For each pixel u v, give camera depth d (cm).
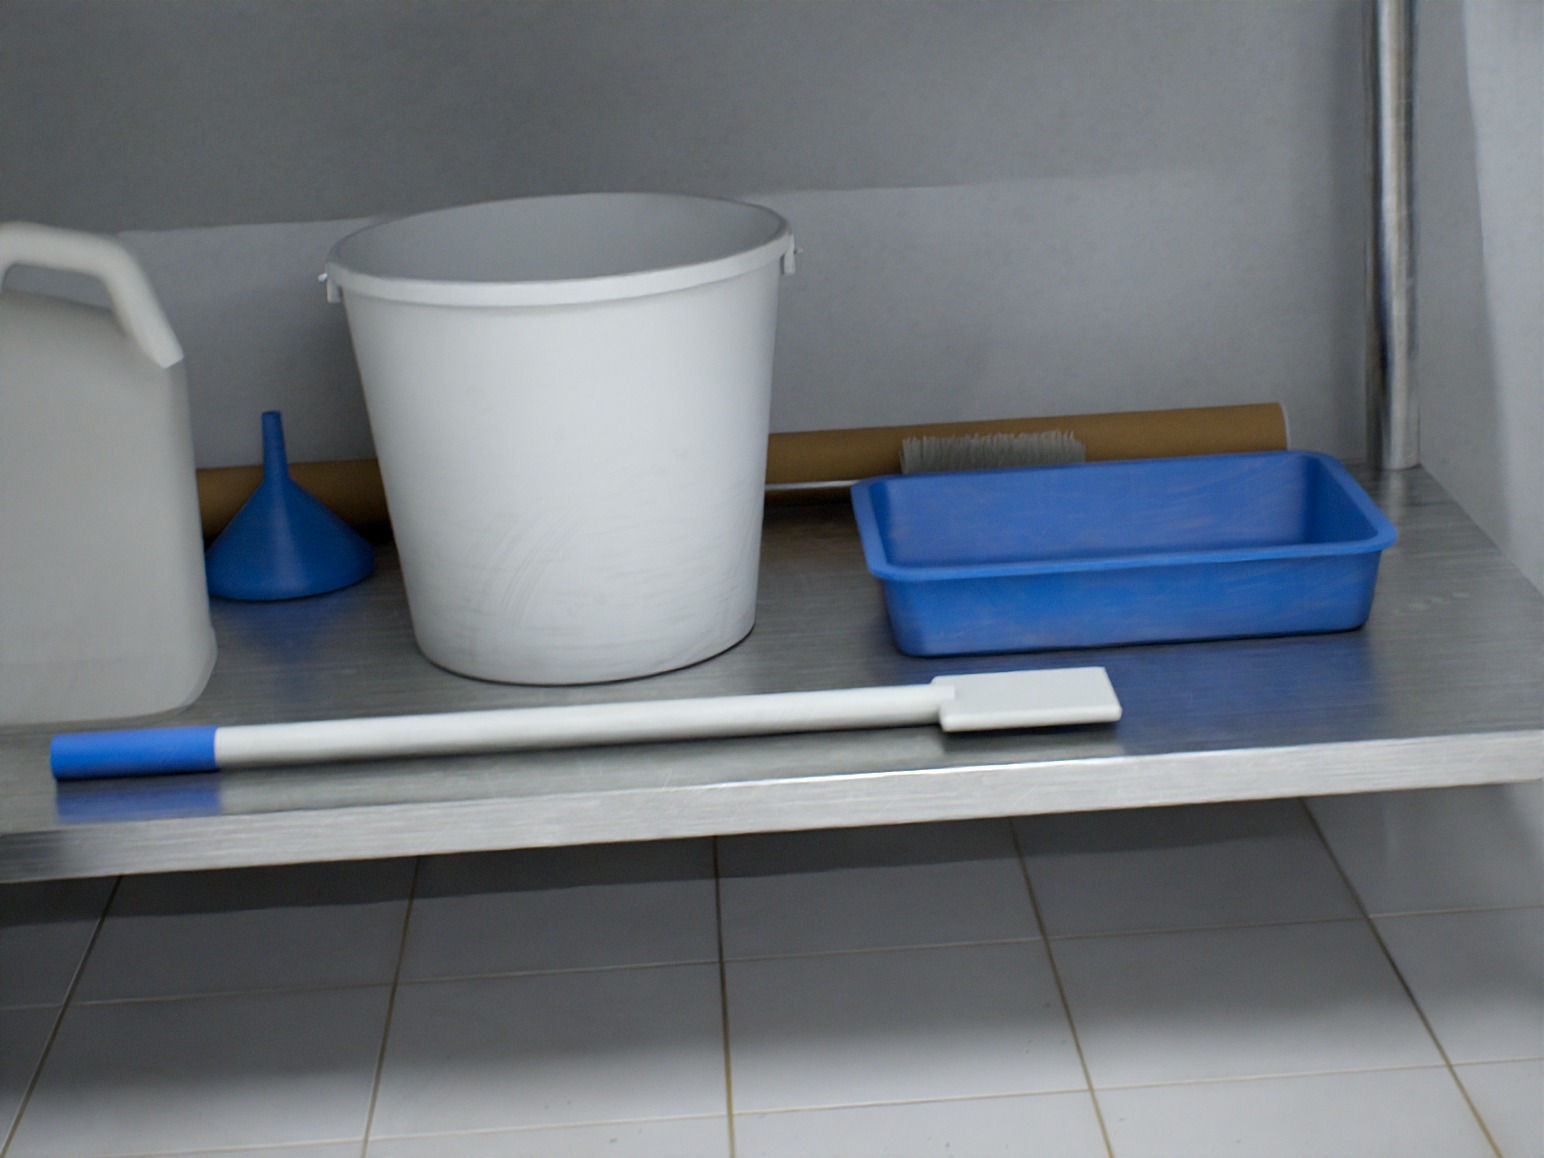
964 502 199.2
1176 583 181.0
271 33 214.3
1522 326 223.9
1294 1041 179.9
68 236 176.3
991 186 219.4
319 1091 179.8
